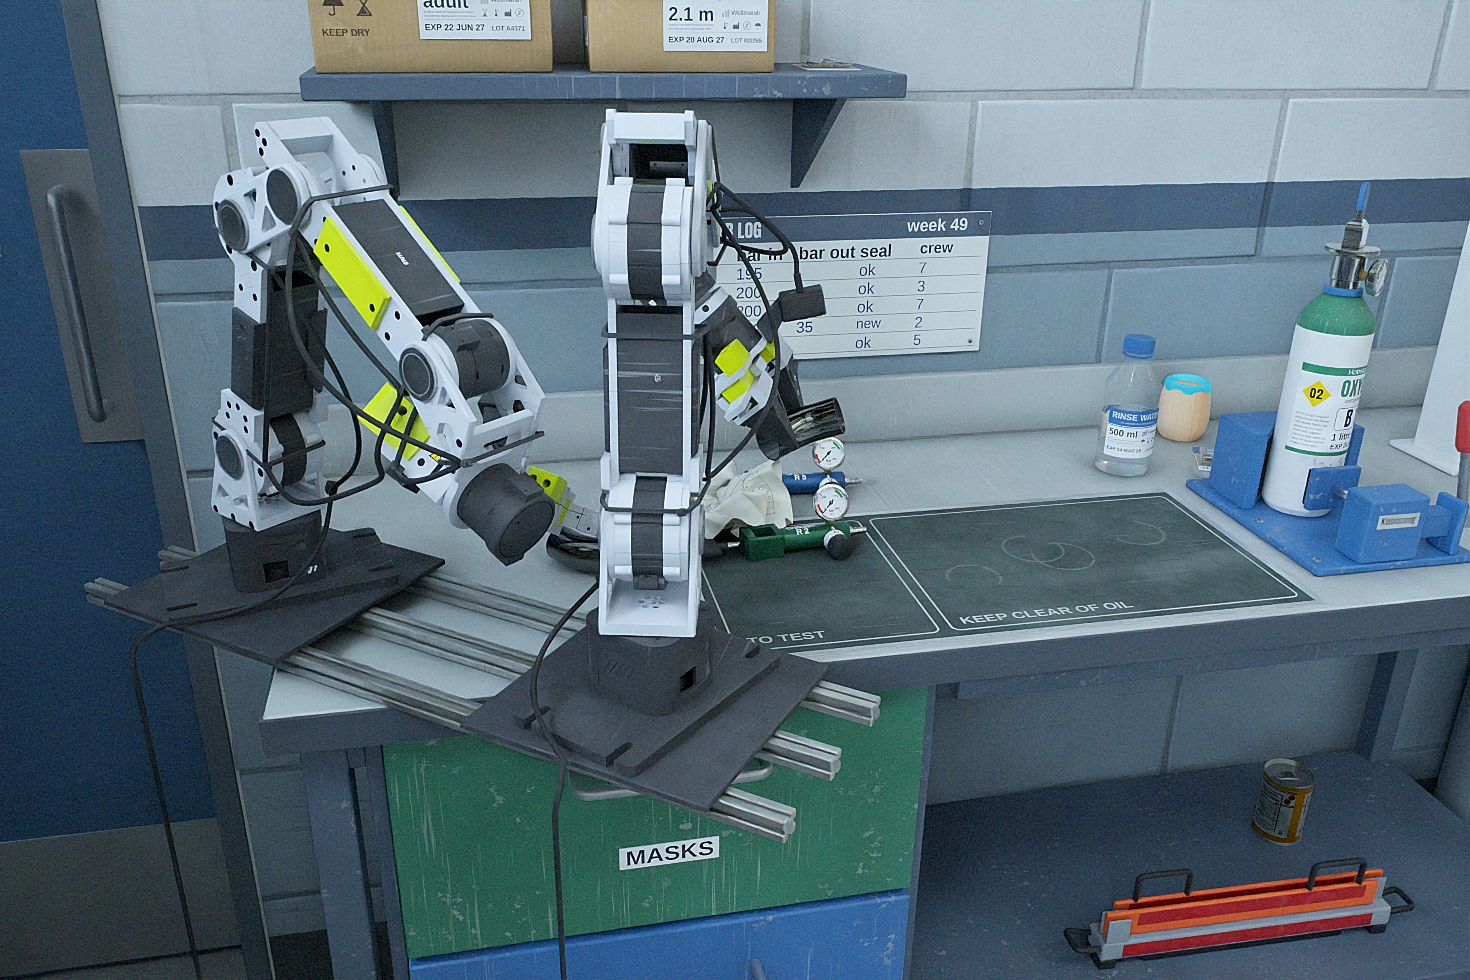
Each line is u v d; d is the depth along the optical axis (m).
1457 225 1.763
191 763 1.834
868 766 1.208
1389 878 1.789
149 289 1.416
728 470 1.425
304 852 1.760
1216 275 1.710
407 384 0.905
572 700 0.989
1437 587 1.278
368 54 1.204
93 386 1.535
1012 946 1.652
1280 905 1.636
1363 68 1.635
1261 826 1.866
